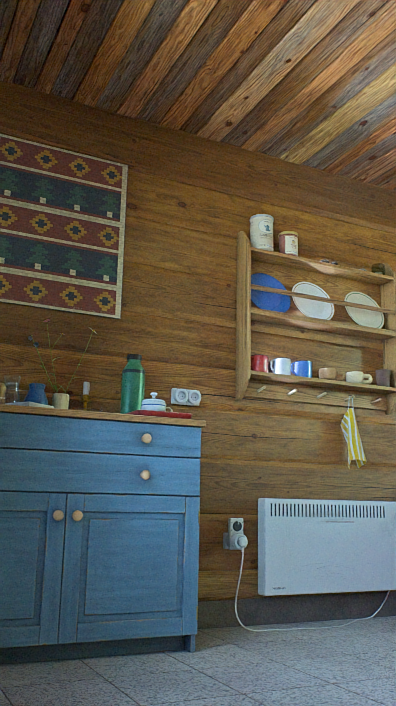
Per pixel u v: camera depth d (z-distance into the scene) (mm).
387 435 3436
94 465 2305
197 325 3067
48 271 2792
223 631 2759
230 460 3019
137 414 2452
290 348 3272
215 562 2885
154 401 2518
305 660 2268
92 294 2859
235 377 3104
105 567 2257
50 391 2717
